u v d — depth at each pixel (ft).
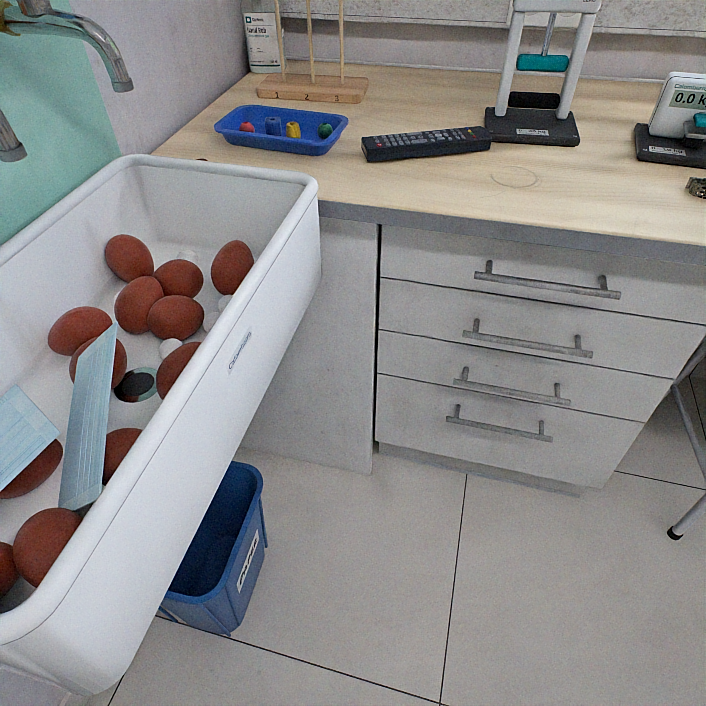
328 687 3.172
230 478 3.314
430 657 3.277
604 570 3.643
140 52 2.634
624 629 3.373
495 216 2.229
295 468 4.274
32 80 1.942
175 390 1.350
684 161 2.494
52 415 1.901
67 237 2.107
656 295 2.400
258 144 2.711
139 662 3.287
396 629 3.396
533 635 3.357
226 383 1.620
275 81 3.336
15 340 1.945
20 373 1.995
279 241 1.851
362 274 2.749
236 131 2.682
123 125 2.605
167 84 2.894
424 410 3.451
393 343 3.081
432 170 2.543
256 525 3.253
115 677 1.298
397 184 2.448
